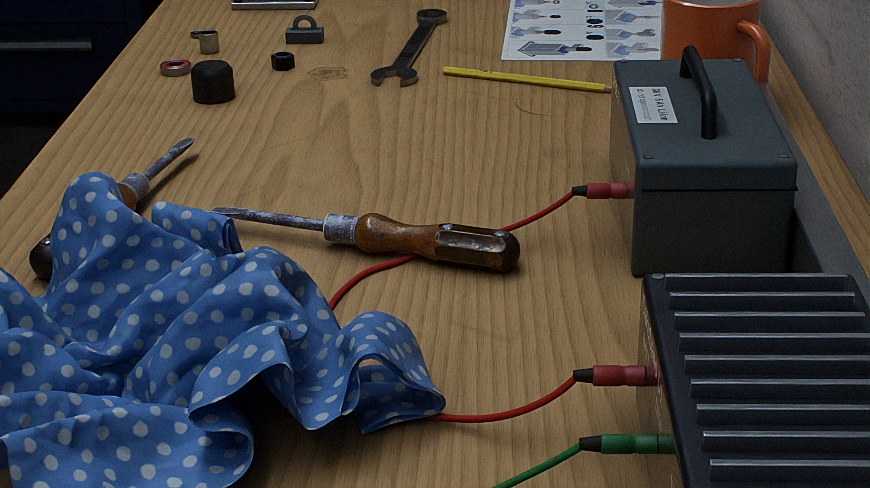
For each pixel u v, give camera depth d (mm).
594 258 879
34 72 3403
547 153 1043
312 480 667
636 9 1386
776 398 580
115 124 1122
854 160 1028
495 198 969
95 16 3329
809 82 1179
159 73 1239
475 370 757
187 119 1129
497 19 1368
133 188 950
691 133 855
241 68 1246
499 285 848
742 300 649
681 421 566
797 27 1227
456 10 1400
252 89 1193
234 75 1229
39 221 952
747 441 543
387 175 1011
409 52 1259
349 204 965
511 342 784
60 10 3326
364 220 880
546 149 1050
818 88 1145
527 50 1273
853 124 1031
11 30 3355
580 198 965
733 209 827
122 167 1038
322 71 1233
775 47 1265
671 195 824
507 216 941
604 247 893
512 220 934
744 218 829
